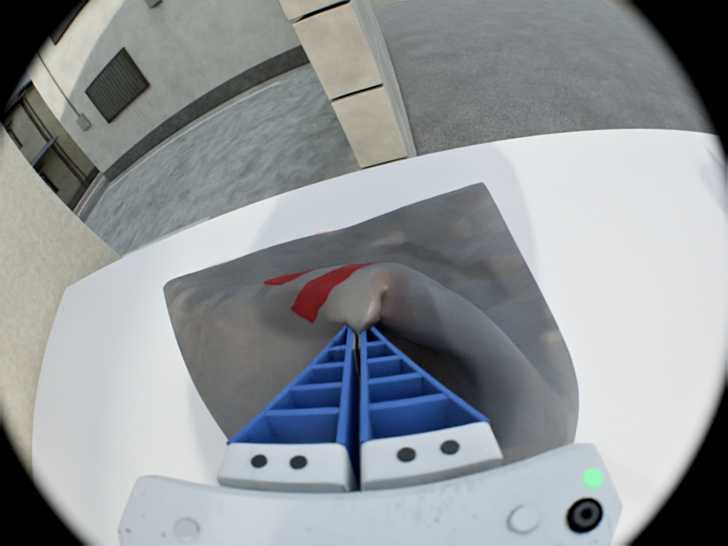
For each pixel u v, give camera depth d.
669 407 0.084
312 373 0.106
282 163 2.132
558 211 0.178
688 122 1.017
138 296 0.303
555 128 1.435
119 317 0.300
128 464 0.180
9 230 0.340
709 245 0.105
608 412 0.104
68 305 0.421
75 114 3.619
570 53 1.939
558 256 0.162
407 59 2.657
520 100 1.684
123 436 0.199
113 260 0.689
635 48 1.781
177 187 2.779
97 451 0.198
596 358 0.122
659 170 0.155
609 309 0.132
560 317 0.143
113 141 4.438
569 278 0.152
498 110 1.687
